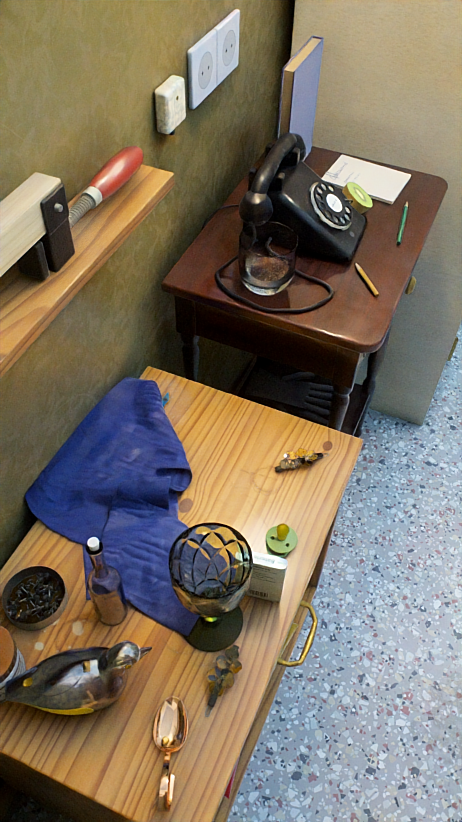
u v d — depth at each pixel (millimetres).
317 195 1096
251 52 1176
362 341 994
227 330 1133
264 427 1066
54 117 732
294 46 1283
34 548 924
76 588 888
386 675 1436
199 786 743
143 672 821
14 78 656
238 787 1171
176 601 874
